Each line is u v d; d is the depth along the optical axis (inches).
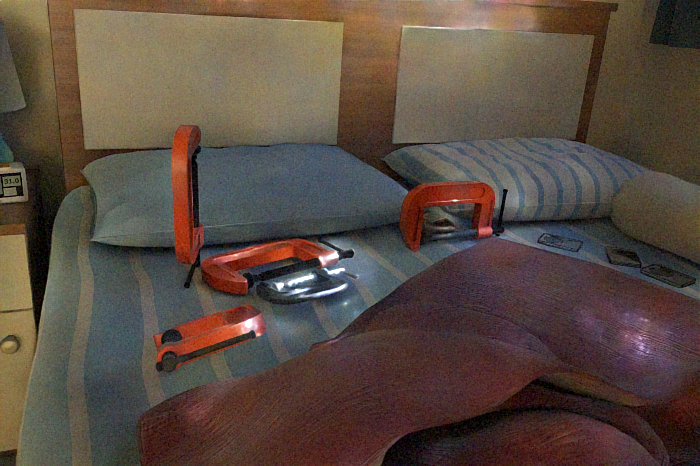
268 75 61.95
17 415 51.20
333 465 18.16
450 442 21.17
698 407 26.70
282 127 64.25
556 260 50.37
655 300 44.54
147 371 32.74
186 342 27.69
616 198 55.75
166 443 24.42
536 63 72.11
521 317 40.90
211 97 60.77
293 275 45.14
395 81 67.17
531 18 70.26
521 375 21.21
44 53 56.31
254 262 45.73
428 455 20.52
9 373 49.78
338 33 62.94
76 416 28.10
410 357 22.63
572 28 72.55
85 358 32.53
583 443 20.45
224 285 41.65
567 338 38.68
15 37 55.12
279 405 22.38
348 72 65.02
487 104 71.71
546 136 76.10
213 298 41.05
